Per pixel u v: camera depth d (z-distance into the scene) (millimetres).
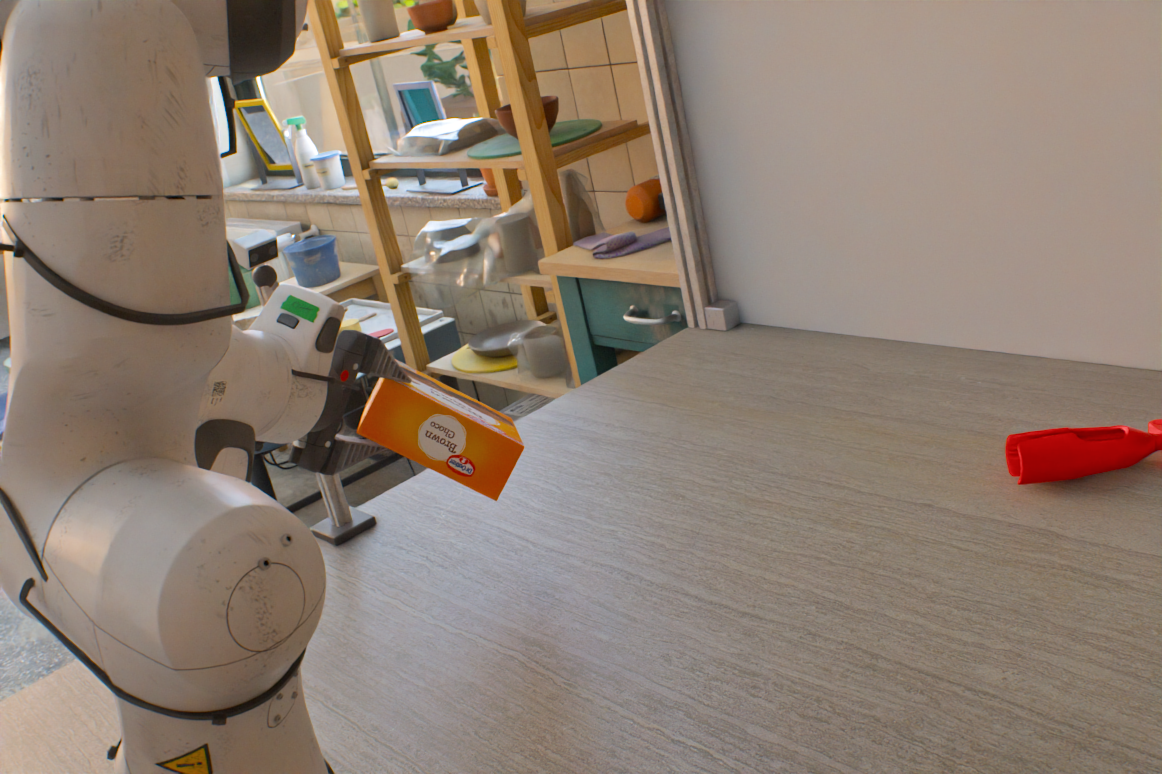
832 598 1109
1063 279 1447
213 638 560
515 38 2275
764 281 1803
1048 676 944
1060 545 1110
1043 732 887
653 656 1083
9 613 3268
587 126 2581
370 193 2863
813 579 1146
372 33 2713
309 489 3631
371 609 1274
